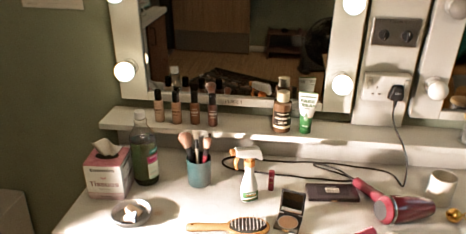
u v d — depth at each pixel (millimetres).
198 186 1316
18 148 1634
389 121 1388
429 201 1200
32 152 1637
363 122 1399
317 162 1471
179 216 1197
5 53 1433
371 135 1343
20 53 1427
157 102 1345
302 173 1415
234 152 1169
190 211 1218
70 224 1154
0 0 1340
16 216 1600
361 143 1307
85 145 1595
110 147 1237
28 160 1659
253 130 1350
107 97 1481
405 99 1302
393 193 1327
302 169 1437
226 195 1292
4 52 1431
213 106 1328
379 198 1175
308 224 1181
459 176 1426
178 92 1328
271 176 1290
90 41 1381
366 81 1285
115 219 1171
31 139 1606
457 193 1337
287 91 1298
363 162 1490
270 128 1366
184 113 1449
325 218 1207
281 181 1369
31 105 1529
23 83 1485
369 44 1259
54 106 1521
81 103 1504
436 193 1249
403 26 1221
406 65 1287
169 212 1212
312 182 1369
